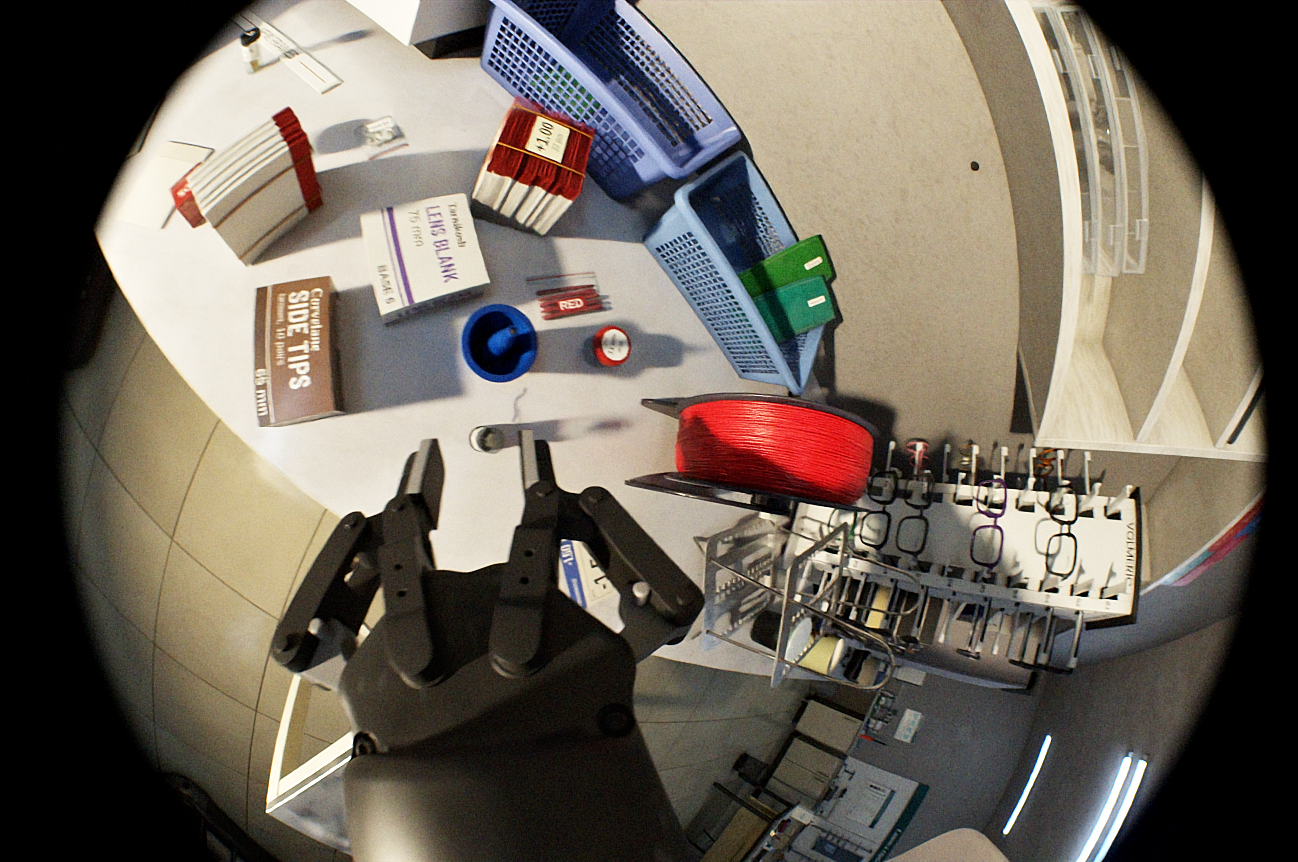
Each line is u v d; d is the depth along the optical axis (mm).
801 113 270
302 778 103
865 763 2582
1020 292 271
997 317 332
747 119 309
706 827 2233
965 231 275
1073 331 150
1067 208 89
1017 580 271
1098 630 638
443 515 238
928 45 112
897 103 196
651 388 379
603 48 242
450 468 242
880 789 2209
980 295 328
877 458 797
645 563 98
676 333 400
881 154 264
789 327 472
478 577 83
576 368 315
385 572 69
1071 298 134
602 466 341
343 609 68
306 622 52
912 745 2389
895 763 2360
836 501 232
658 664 1566
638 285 358
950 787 1681
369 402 195
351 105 118
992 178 194
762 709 2517
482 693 58
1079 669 1096
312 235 139
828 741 2714
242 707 309
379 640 59
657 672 1565
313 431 164
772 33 186
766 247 486
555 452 306
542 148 185
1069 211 89
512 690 61
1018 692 844
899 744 2505
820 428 218
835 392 692
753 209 399
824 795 2416
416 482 105
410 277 182
